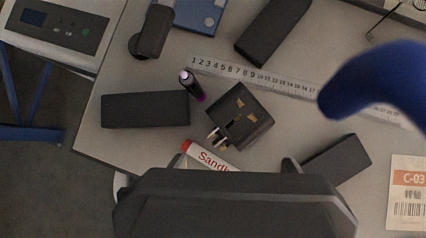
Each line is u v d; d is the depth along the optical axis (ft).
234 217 0.378
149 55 1.009
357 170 1.119
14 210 3.916
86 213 3.840
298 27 1.249
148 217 0.373
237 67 1.250
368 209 1.170
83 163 3.895
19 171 3.954
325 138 1.206
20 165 3.960
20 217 3.902
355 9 1.238
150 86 1.272
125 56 1.291
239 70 1.248
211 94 1.251
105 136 1.269
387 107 1.194
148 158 1.249
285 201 0.417
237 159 1.224
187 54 1.272
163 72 1.273
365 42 1.224
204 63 1.260
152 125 1.186
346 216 0.419
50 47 1.955
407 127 1.181
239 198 0.420
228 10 1.275
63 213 3.862
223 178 0.466
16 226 3.896
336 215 0.419
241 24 1.266
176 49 1.277
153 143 1.252
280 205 0.406
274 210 0.394
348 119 1.205
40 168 3.934
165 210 0.390
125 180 3.178
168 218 0.372
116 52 1.295
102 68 1.294
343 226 0.424
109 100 1.206
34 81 4.042
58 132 3.848
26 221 3.891
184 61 1.270
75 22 1.949
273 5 1.191
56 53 1.955
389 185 1.170
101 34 1.927
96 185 3.859
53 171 3.917
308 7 1.211
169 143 1.248
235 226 0.360
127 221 0.445
